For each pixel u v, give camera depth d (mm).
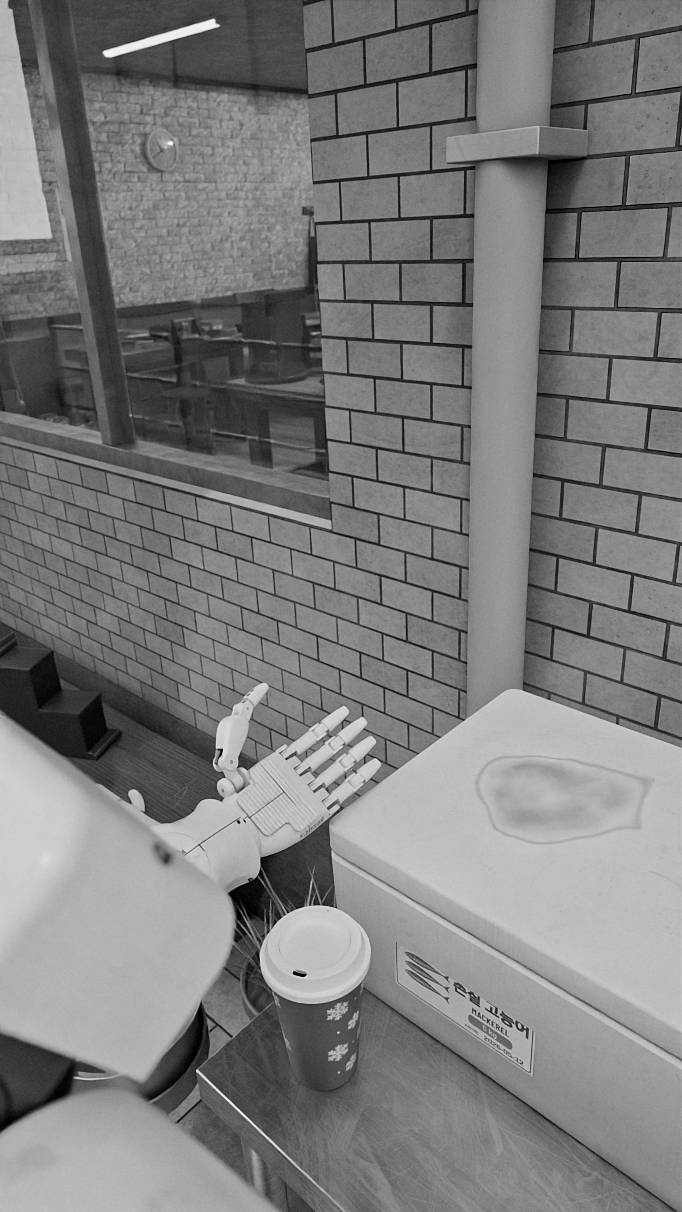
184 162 6927
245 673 1641
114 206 6570
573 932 661
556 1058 681
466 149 861
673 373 894
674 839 754
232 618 1608
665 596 986
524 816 791
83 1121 189
